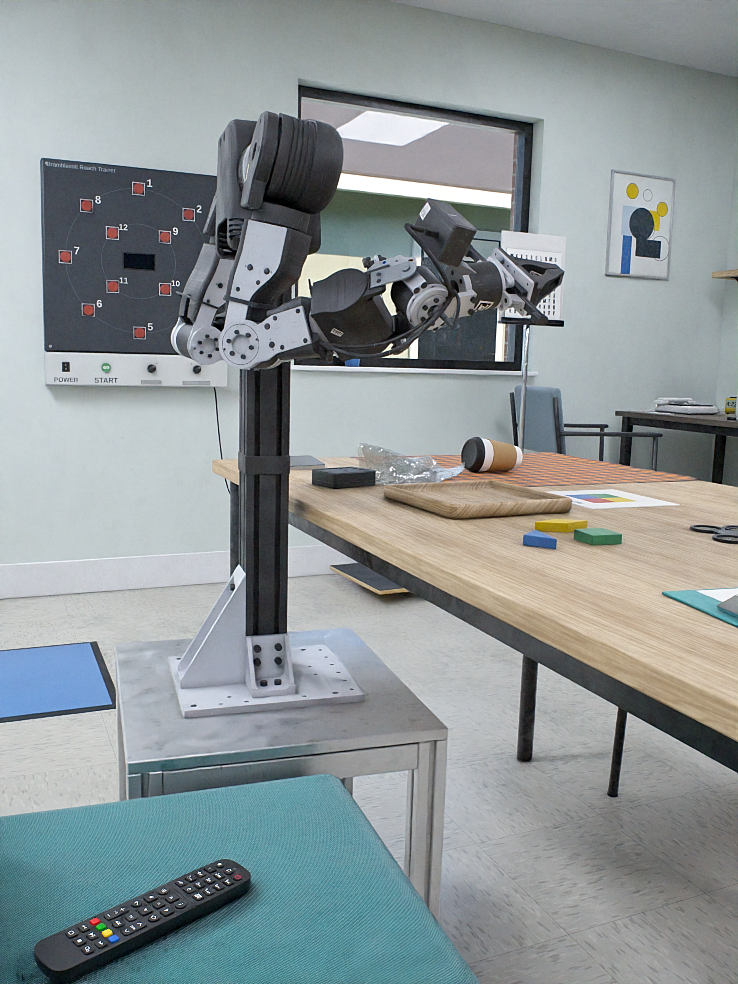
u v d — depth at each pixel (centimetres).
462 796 191.3
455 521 111.5
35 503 335.6
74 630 299.2
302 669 130.1
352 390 381.7
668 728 63.2
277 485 121.7
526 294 101.8
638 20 372.9
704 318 455.8
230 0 336.0
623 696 67.6
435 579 87.9
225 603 126.6
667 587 80.4
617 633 65.9
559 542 99.9
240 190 109.5
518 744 209.2
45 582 340.2
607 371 435.6
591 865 165.4
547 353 419.6
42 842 85.5
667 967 136.9
